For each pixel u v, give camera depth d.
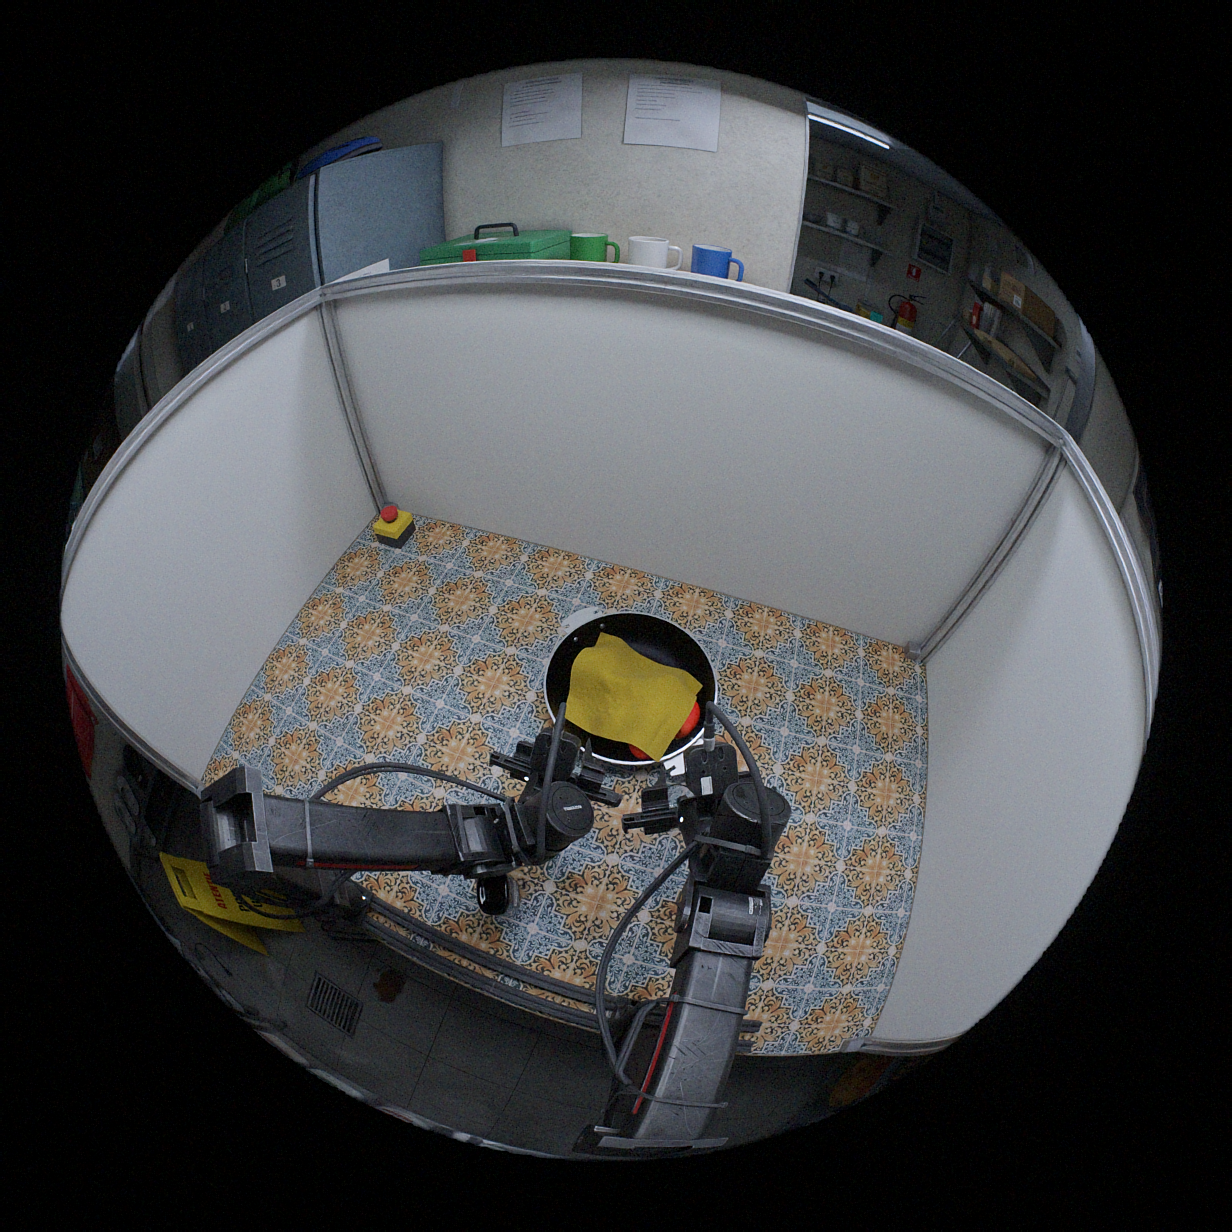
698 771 0.422
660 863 0.645
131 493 0.390
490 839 0.424
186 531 0.545
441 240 0.941
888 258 2.047
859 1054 0.779
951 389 0.484
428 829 0.382
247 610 0.742
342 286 0.597
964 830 0.528
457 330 0.672
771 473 0.715
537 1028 1.023
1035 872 0.306
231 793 0.256
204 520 0.582
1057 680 0.413
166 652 0.540
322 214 0.534
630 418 0.724
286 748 0.711
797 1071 0.853
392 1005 1.002
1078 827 0.256
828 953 0.538
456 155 0.717
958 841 0.531
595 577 0.977
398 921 0.543
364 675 0.817
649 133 0.618
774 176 0.638
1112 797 0.198
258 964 0.941
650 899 0.610
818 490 0.706
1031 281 0.946
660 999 0.271
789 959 0.540
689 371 0.629
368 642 0.861
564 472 0.854
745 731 0.781
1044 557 0.493
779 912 0.590
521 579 0.968
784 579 0.878
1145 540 0.541
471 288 0.604
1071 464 0.384
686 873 0.635
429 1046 0.917
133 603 0.444
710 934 0.298
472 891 0.604
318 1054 0.714
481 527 1.048
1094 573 0.352
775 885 0.618
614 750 0.745
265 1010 0.774
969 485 0.577
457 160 0.733
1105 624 0.315
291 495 0.788
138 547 0.437
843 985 0.496
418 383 0.779
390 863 0.334
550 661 0.787
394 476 1.003
